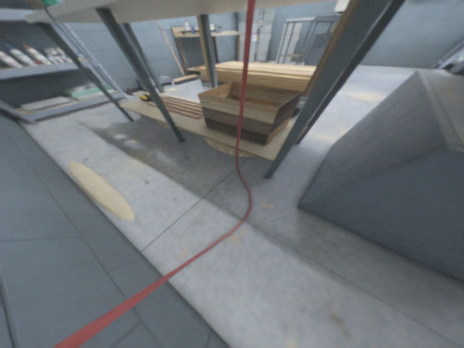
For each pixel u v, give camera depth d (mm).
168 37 2216
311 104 351
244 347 398
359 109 1521
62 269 322
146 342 285
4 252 284
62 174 877
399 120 397
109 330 267
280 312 445
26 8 1270
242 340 407
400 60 2907
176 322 371
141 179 872
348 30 225
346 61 255
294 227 634
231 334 415
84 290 308
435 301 453
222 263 543
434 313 434
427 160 230
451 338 399
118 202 739
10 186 482
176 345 316
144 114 1122
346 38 233
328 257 548
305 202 628
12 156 700
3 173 527
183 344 327
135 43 1116
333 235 605
